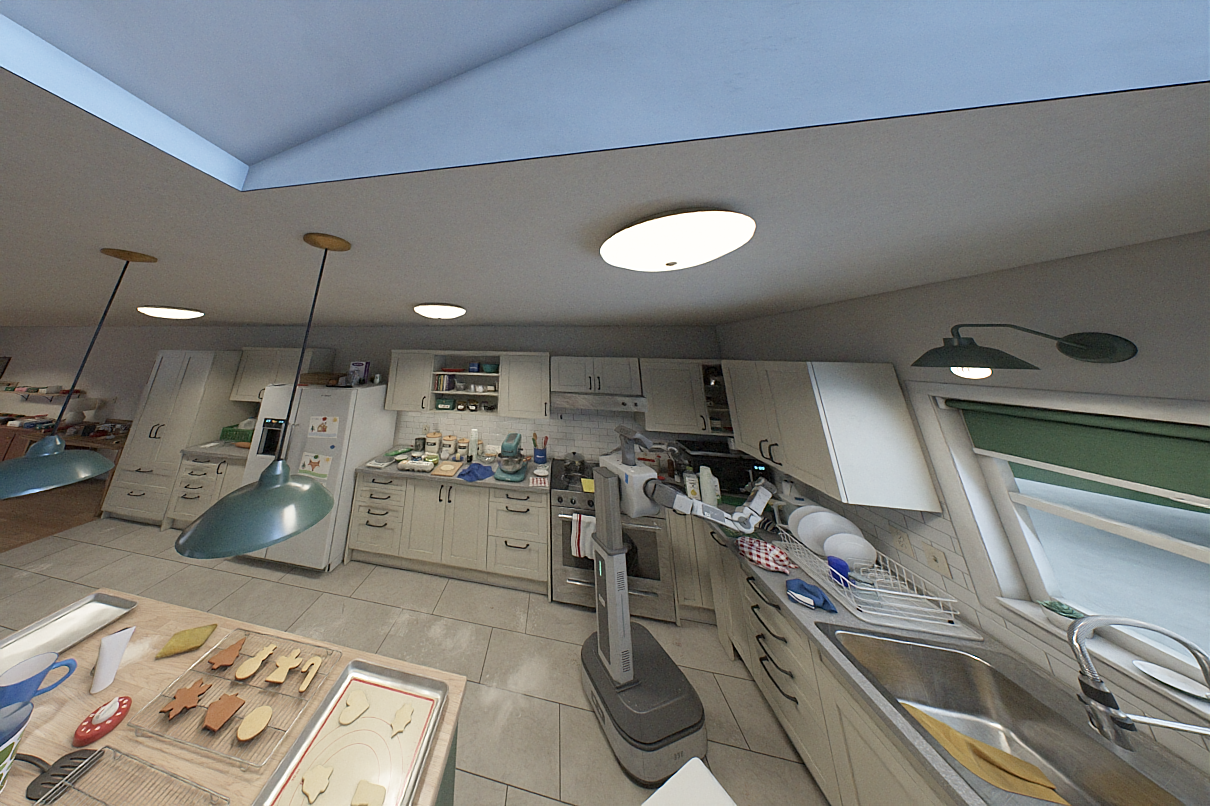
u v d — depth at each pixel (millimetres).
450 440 2680
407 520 2157
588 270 1040
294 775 626
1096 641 807
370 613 1759
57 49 357
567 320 2509
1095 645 796
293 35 413
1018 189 511
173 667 838
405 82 521
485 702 1320
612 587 1321
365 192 560
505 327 3048
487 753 1151
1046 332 863
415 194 563
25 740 677
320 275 780
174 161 478
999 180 487
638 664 1315
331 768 635
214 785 613
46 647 886
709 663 1507
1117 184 492
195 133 493
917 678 922
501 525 2038
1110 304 763
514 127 476
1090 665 636
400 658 1503
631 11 500
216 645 889
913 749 700
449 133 500
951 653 927
